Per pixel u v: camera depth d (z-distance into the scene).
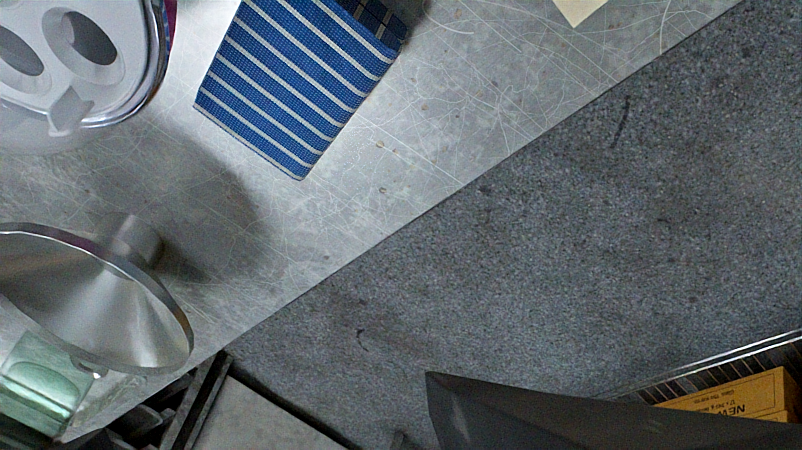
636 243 1.551
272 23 0.317
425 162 0.393
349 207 0.433
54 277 0.484
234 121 0.366
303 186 0.426
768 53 1.154
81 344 0.515
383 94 0.362
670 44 0.312
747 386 1.607
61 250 0.470
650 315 1.738
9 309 0.480
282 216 0.451
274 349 2.197
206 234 0.480
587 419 0.088
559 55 0.326
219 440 2.217
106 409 0.702
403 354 2.085
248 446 2.287
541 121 0.357
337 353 2.148
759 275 1.561
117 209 0.476
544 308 1.792
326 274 0.491
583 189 1.456
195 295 0.542
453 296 1.820
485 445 0.109
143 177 0.445
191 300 0.549
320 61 0.328
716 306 1.668
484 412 0.105
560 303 1.764
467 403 0.111
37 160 0.451
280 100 0.350
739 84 1.207
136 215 0.477
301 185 0.425
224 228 0.471
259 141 0.374
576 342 1.882
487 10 0.315
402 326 1.970
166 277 0.530
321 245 0.467
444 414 0.125
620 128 1.321
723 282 1.599
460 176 0.397
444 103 0.359
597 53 0.322
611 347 1.872
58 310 0.499
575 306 1.763
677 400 1.738
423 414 2.360
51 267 0.478
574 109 0.348
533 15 0.313
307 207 0.440
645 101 1.266
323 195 0.429
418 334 1.988
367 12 0.314
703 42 1.160
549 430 0.085
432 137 0.378
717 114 1.261
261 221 0.459
